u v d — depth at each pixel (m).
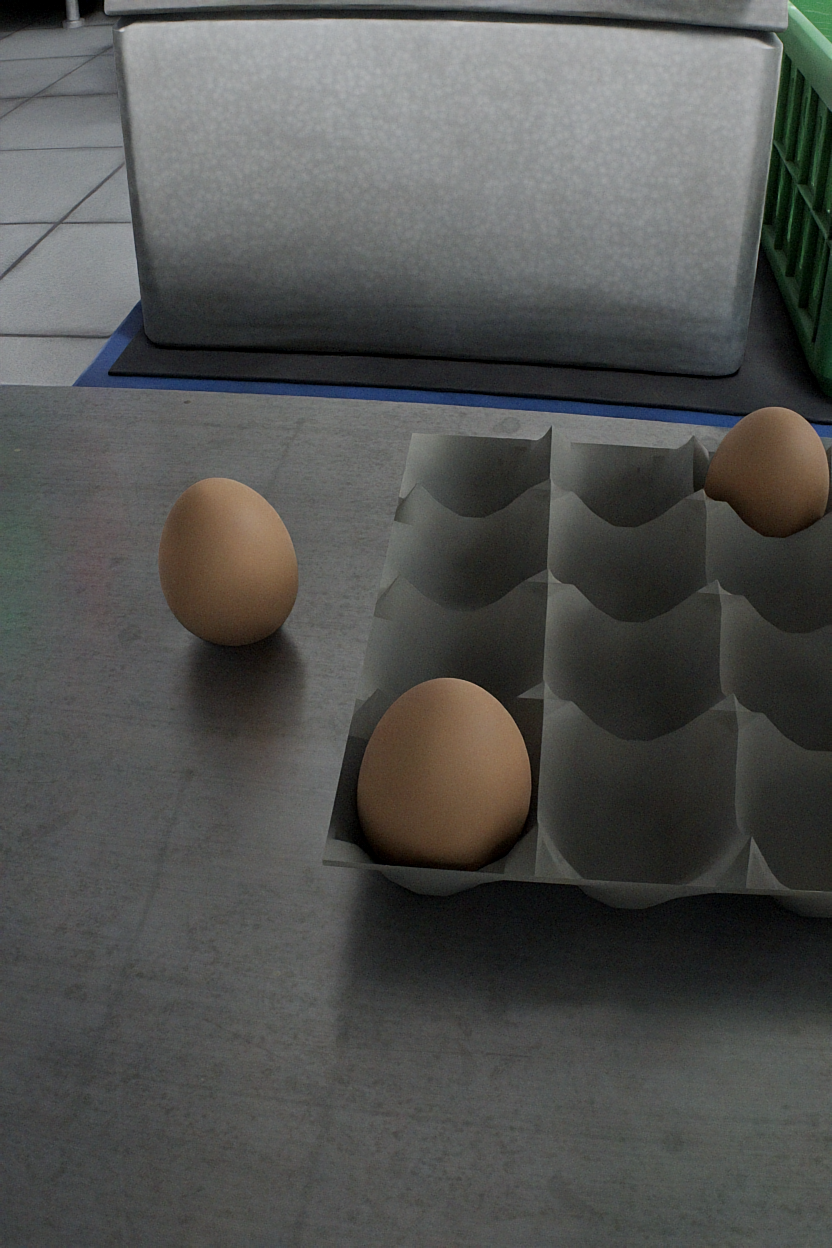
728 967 0.288
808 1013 0.276
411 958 0.292
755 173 0.574
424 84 0.567
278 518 0.368
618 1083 0.264
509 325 0.644
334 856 0.282
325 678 0.373
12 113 1.762
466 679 0.359
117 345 0.693
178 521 0.354
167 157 0.606
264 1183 0.245
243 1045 0.273
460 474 0.434
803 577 0.384
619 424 0.494
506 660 0.352
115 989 0.284
